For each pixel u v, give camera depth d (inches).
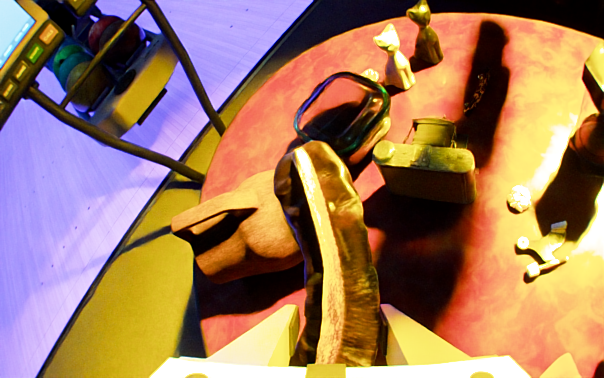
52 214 80.35
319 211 7.72
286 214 8.39
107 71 54.98
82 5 27.50
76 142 90.35
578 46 19.26
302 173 7.92
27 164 105.08
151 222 61.19
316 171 8.06
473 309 16.34
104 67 54.66
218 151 28.86
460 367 3.38
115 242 63.28
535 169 17.73
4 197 105.56
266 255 18.25
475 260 17.31
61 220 76.74
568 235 15.58
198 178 46.45
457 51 23.23
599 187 15.66
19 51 26.00
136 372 48.92
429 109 22.25
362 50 27.01
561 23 42.37
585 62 12.32
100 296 59.40
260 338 5.79
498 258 16.82
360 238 7.37
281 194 8.41
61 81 56.88
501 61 21.40
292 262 19.02
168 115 73.01
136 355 50.28
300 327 19.77
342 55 27.67
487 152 19.39
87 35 89.88
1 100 25.87
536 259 15.91
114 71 56.74
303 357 7.40
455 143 20.39
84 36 89.38
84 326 58.18
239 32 75.46
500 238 17.18
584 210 15.64
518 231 16.89
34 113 126.08
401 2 58.75
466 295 16.78
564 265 15.13
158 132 71.94
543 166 17.58
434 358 4.66
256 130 28.00
